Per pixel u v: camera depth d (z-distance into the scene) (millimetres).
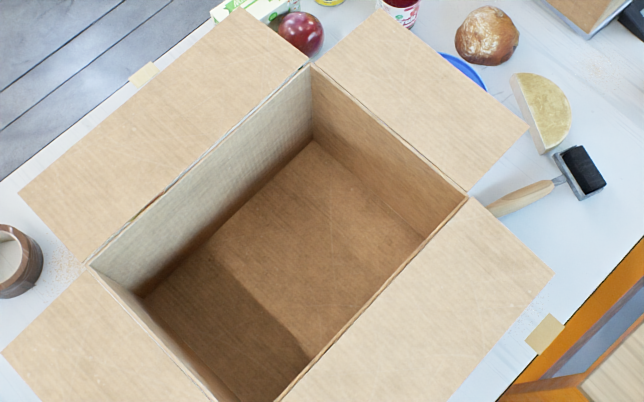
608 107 1026
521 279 707
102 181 732
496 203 944
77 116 1955
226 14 986
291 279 923
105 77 2000
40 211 723
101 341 674
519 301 700
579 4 992
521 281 706
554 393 968
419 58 796
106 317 681
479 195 975
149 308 872
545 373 1565
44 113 1957
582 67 1050
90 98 1976
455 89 782
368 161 884
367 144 839
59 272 928
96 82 1994
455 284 698
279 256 934
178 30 2059
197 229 880
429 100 774
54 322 682
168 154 740
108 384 662
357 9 1080
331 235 945
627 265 1671
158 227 774
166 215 768
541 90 1002
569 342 1604
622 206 972
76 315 683
